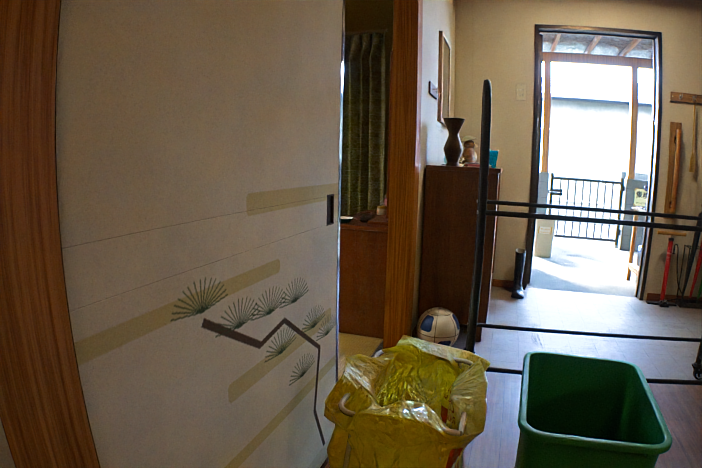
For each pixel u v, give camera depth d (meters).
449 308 2.384
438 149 2.733
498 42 3.166
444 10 2.700
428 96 2.298
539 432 0.713
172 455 0.648
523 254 3.230
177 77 0.604
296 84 0.962
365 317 2.434
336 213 1.266
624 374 0.970
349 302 2.451
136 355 0.573
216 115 0.705
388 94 3.406
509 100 3.220
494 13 3.132
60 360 0.415
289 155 0.966
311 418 1.206
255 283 0.876
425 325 2.201
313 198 1.108
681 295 2.915
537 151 3.348
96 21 0.450
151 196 0.584
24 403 0.369
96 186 0.490
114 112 0.503
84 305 0.485
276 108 0.891
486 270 2.283
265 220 0.894
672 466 1.211
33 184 0.374
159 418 0.620
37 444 0.381
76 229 0.467
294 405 1.092
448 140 2.336
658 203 2.956
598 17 2.871
